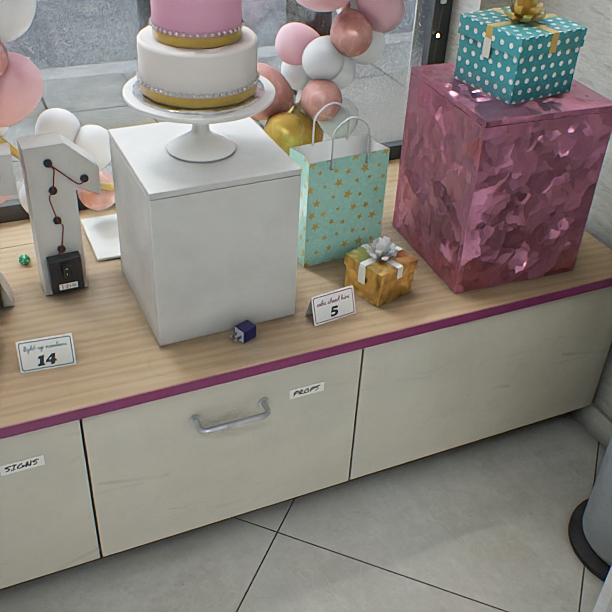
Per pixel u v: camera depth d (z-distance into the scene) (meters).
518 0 1.452
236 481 1.562
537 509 1.757
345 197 1.614
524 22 1.466
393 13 1.609
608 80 1.690
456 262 1.572
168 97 1.259
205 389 1.400
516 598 1.573
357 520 1.714
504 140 1.432
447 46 1.970
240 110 1.275
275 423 1.518
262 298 1.469
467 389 1.699
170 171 1.325
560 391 1.843
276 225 1.394
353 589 1.576
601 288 1.675
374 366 1.543
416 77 1.596
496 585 1.596
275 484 1.614
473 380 1.691
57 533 1.443
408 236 1.745
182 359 1.404
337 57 1.614
